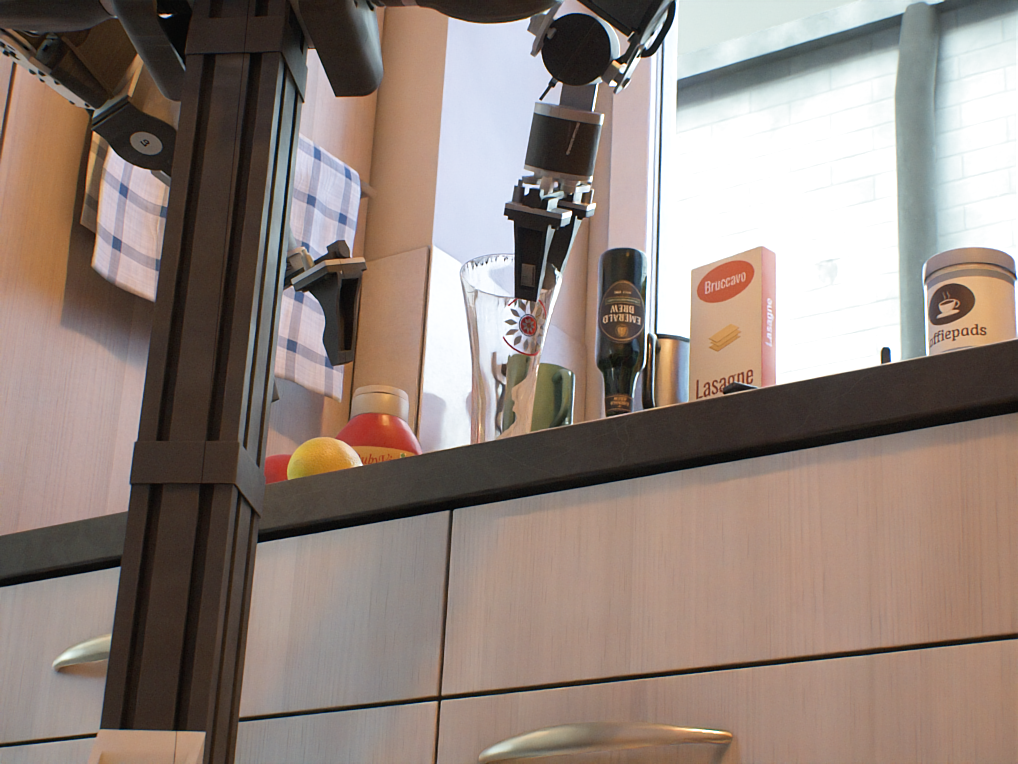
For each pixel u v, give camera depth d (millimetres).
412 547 1433
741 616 1255
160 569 1099
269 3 1232
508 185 2526
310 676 1448
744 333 2220
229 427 1126
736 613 1258
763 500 1275
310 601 1473
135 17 1219
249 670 1485
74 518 1937
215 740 1078
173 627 1085
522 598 1360
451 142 2432
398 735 1382
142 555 1111
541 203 1509
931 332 1948
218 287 1161
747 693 1234
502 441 1410
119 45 1535
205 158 1196
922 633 1180
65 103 2025
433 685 1379
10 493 1874
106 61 1532
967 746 1140
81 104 1562
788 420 1277
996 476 1186
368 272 2393
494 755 1305
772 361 2204
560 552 1355
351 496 1477
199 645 1079
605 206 2673
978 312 1920
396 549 1442
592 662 1309
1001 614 1155
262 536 1529
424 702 1380
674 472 1323
